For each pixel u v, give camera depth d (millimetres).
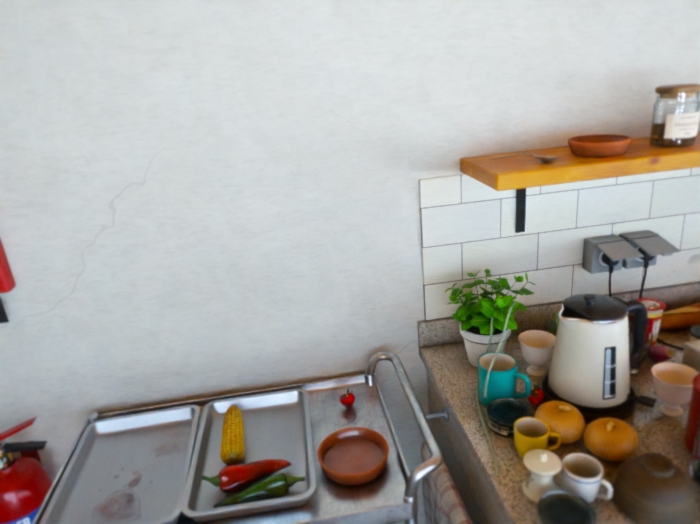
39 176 1128
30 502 1222
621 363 1027
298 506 1005
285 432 1210
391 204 1259
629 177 1314
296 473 1084
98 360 1287
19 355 1255
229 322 1302
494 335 1208
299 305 1313
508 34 1167
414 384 1439
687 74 1255
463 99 1200
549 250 1350
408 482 960
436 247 1303
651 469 822
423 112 1198
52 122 1097
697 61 1248
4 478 1212
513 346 1348
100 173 1144
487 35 1161
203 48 1090
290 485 1031
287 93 1143
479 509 1104
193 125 1138
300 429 1215
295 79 1136
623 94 1249
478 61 1177
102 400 1324
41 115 1090
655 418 1048
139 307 1257
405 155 1225
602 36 1197
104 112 1104
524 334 1239
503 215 1300
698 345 1144
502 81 1199
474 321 1215
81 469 1144
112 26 1054
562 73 1212
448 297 1355
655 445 978
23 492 1211
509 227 1313
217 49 1095
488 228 1306
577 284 1396
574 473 907
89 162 1133
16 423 1312
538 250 1346
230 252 1243
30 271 1192
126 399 1333
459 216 1285
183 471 1072
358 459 1102
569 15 1172
